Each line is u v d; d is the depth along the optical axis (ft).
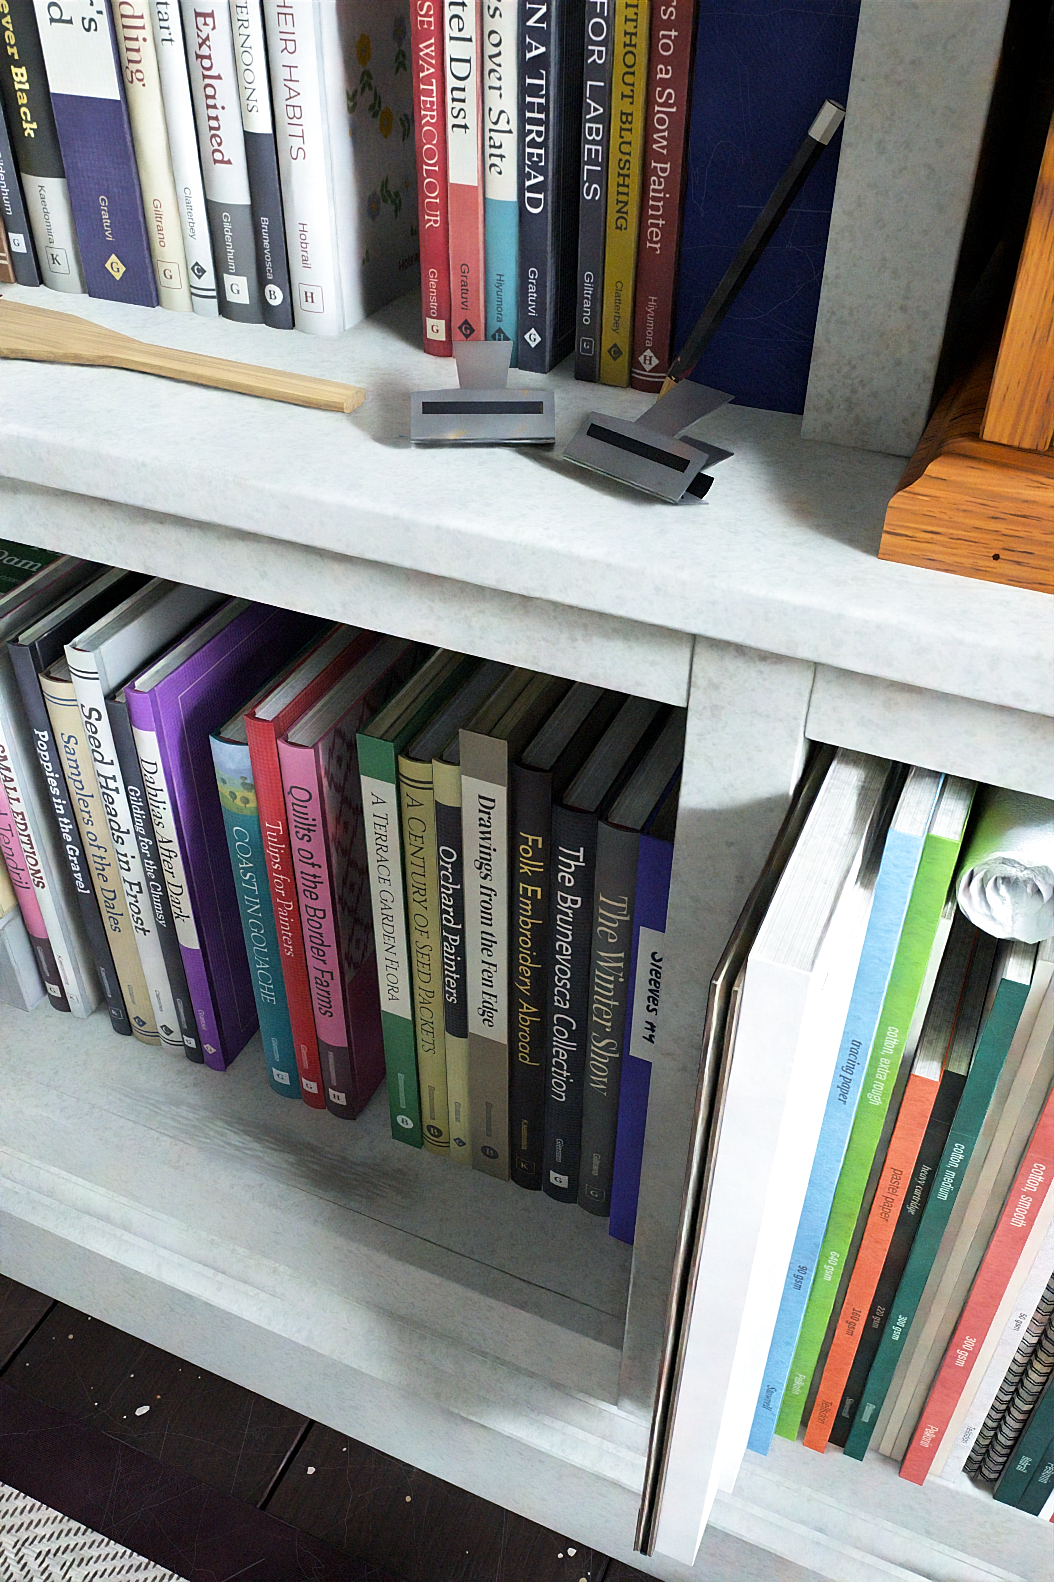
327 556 1.573
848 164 1.385
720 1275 1.590
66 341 1.750
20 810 2.579
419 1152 2.683
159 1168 2.672
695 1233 1.538
